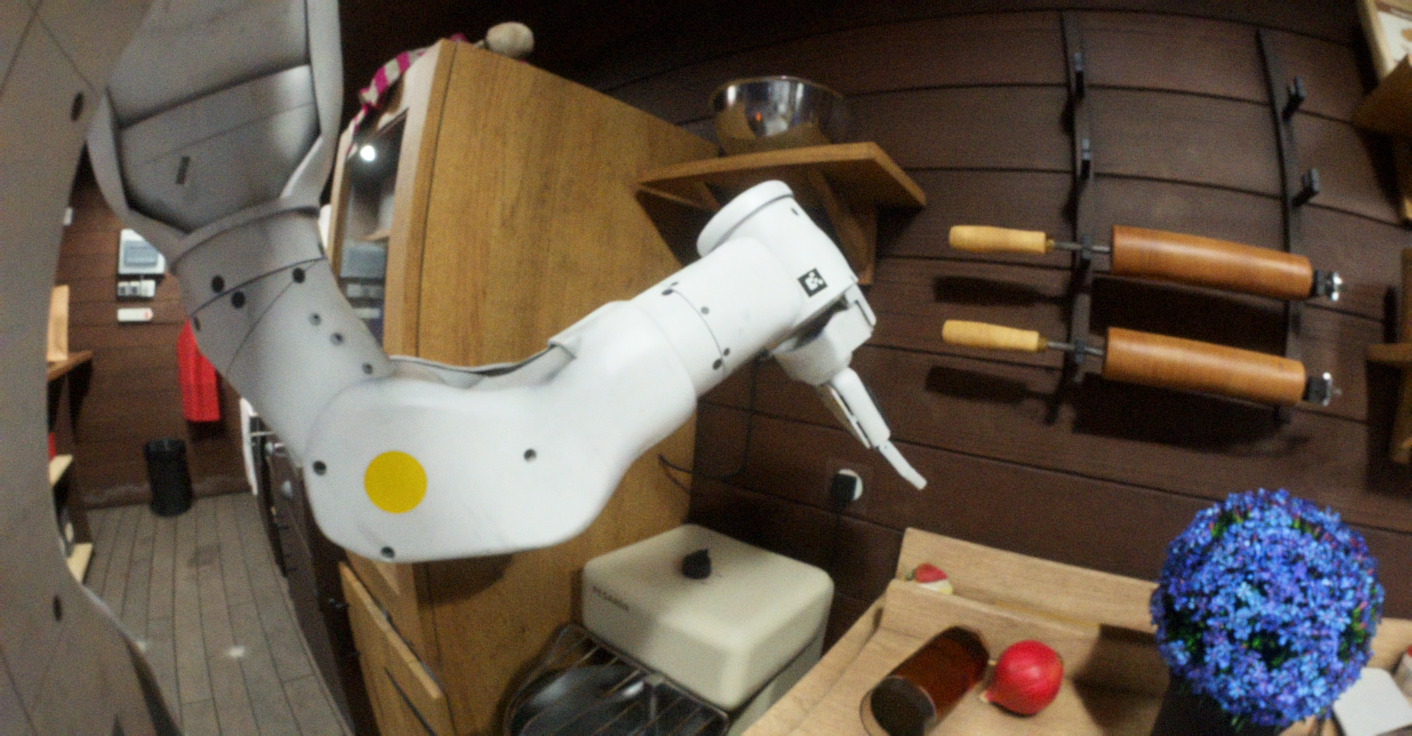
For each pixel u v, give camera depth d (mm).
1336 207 315
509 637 686
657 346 290
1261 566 201
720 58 896
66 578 52
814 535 835
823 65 771
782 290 337
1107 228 541
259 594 1569
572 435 257
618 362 282
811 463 834
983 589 647
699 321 309
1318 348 358
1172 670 256
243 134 160
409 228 510
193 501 2125
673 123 974
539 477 244
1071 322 569
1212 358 397
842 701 430
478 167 561
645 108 1019
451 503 222
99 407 1614
